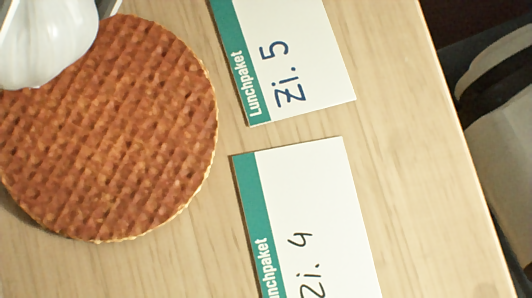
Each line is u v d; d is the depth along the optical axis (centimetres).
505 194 85.1
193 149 53.6
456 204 54.4
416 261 53.5
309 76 55.6
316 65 55.8
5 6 35.8
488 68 86.0
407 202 54.3
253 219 53.3
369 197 54.2
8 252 52.1
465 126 86.9
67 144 53.1
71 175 52.7
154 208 52.7
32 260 52.1
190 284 52.3
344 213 53.7
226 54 55.6
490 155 85.3
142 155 53.3
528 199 83.4
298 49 55.9
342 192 54.0
